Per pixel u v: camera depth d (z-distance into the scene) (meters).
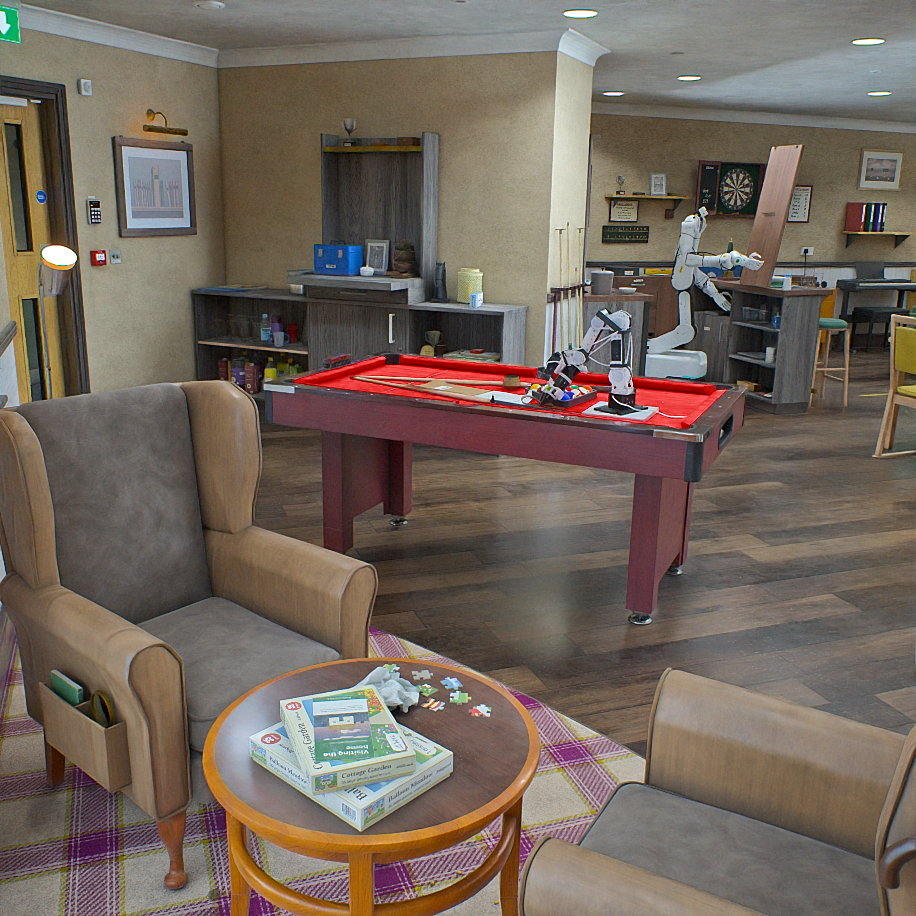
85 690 2.108
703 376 7.441
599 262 9.414
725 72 6.841
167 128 5.902
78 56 5.377
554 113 5.528
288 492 4.986
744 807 1.723
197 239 6.491
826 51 5.844
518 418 3.292
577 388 3.726
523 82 5.564
